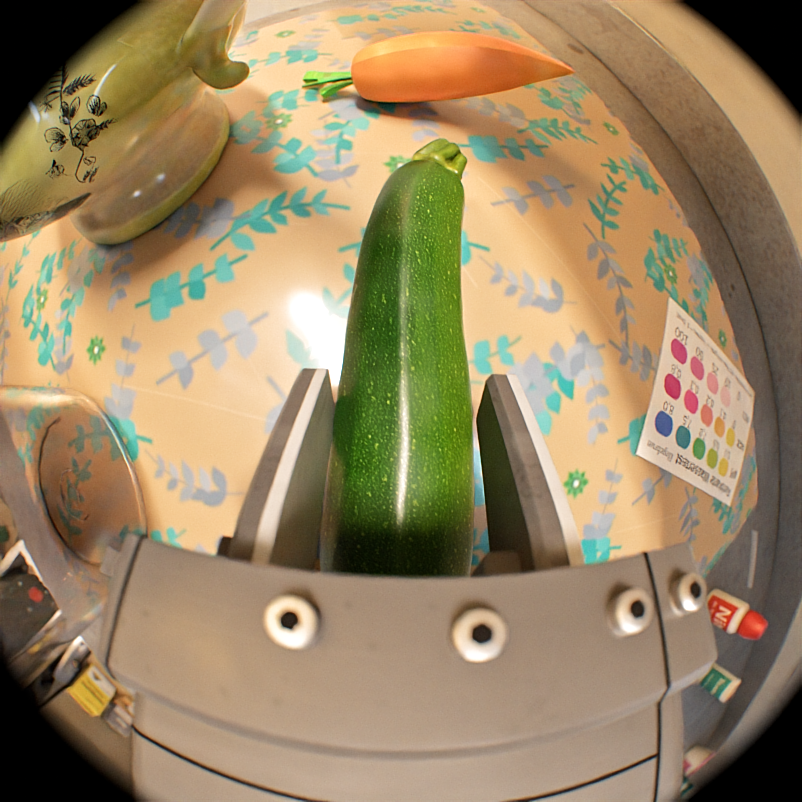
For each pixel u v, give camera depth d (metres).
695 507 0.164
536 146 0.142
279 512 0.054
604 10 0.097
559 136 0.145
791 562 0.174
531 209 0.141
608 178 0.150
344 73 0.112
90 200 0.066
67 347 0.107
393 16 0.127
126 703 0.709
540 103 0.143
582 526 0.148
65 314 0.106
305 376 0.088
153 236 0.115
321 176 0.126
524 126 0.141
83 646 0.192
